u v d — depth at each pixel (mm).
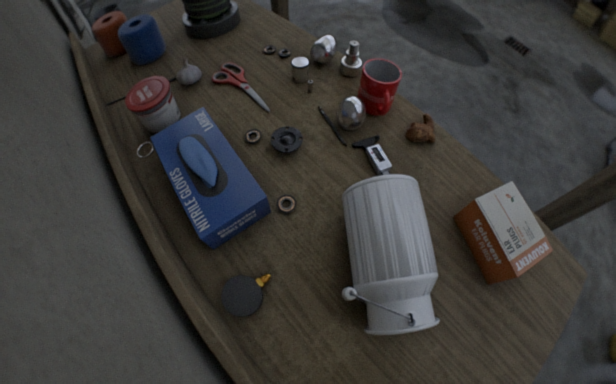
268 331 384
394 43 2084
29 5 432
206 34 702
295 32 717
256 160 520
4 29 259
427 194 483
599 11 2519
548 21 2577
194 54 685
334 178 500
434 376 343
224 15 692
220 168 438
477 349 356
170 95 515
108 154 440
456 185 490
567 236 1296
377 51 2024
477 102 1781
